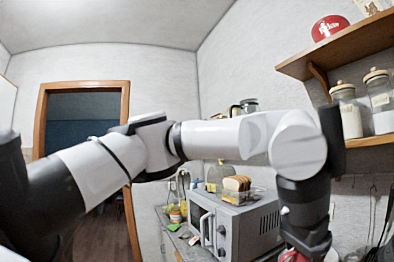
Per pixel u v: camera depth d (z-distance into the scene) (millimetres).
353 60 323
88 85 1187
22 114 882
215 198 662
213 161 1346
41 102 982
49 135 3653
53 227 99
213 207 566
